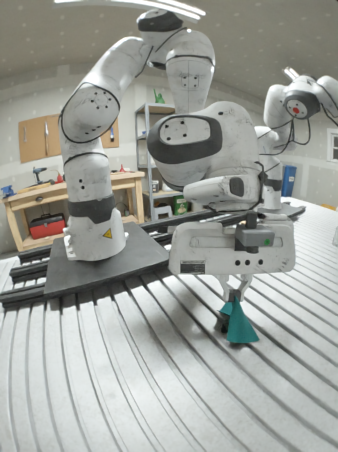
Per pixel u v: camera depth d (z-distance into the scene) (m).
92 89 0.223
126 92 2.126
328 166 2.867
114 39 1.225
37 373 0.151
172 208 3.202
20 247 1.669
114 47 0.262
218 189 0.180
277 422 0.087
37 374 0.150
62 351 0.203
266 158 0.674
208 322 0.266
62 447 0.059
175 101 0.328
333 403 0.069
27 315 0.254
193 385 0.165
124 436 0.095
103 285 0.361
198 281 0.370
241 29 0.962
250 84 2.540
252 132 0.218
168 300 0.321
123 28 1.032
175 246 0.238
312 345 0.176
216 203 0.242
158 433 0.102
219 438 0.089
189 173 0.270
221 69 2.121
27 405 0.096
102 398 0.149
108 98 0.243
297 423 0.072
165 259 0.393
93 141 0.373
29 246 1.746
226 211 0.249
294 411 0.092
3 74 1.005
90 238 0.382
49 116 1.752
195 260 0.239
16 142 1.659
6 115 1.411
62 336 0.237
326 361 0.137
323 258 0.389
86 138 0.334
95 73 0.262
